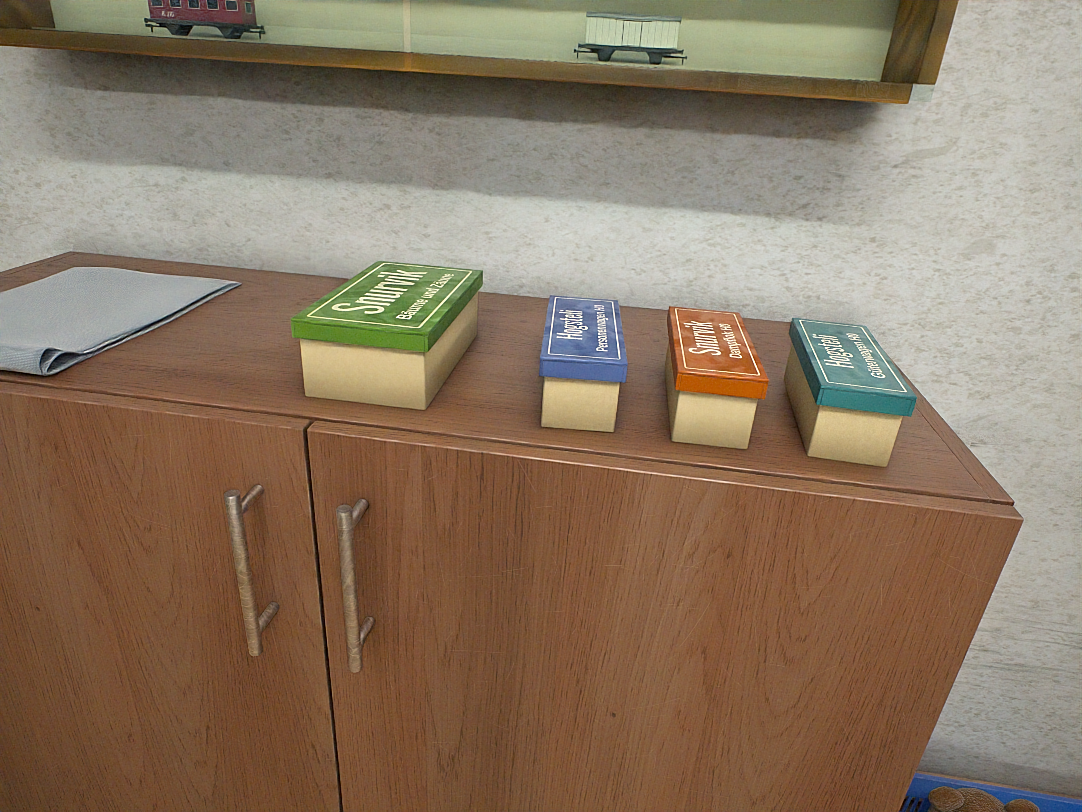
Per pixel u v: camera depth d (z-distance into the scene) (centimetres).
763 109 79.5
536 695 64.8
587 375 55.8
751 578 55.8
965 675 108.2
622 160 84.1
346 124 87.1
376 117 86.2
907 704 58.8
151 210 95.7
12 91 91.6
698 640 59.3
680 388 54.9
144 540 63.8
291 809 77.7
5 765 82.3
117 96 89.8
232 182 92.4
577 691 63.8
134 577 66.0
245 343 71.6
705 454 55.8
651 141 82.7
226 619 66.6
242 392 61.2
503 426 58.2
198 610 66.6
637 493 54.1
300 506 59.5
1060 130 76.1
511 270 91.8
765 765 64.2
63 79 89.9
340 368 59.5
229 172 91.8
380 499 58.0
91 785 81.4
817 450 56.1
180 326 75.0
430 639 63.8
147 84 88.6
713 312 68.7
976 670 107.5
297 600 64.2
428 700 67.2
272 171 90.9
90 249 99.6
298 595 63.9
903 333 87.7
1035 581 99.6
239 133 89.5
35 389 59.8
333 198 91.3
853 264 85.2
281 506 59.8
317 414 58.2
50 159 94.8
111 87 89.4
